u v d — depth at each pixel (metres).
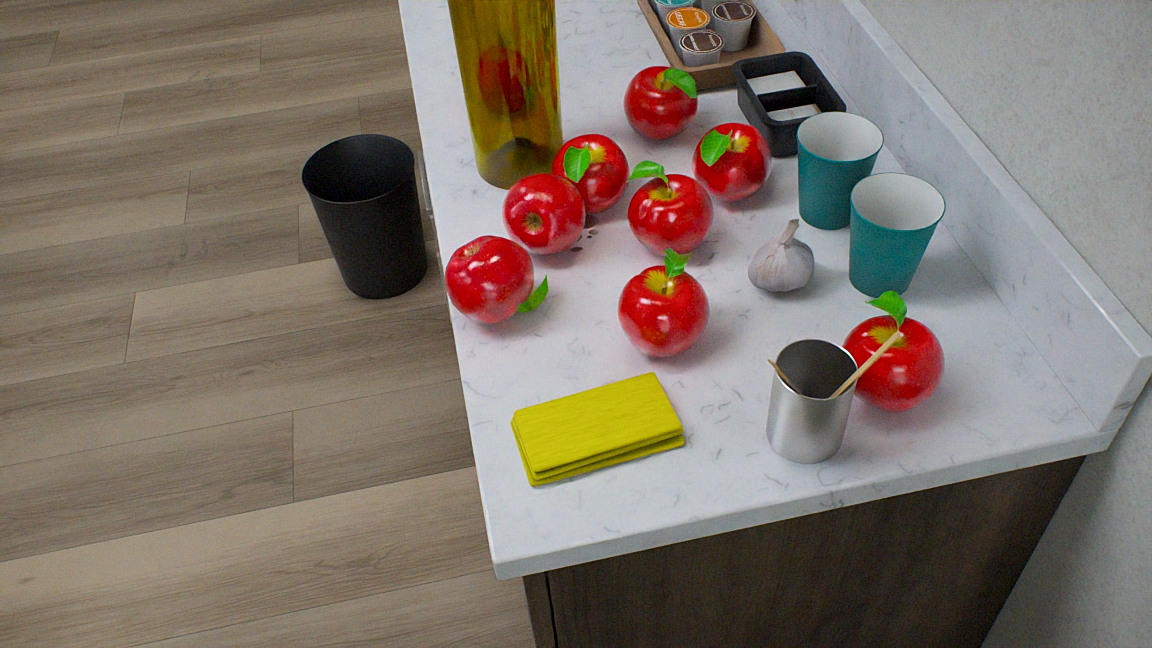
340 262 2.146
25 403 2.039
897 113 0.982
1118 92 0.693
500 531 0.723
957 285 0.875
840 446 0.755
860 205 0.857
